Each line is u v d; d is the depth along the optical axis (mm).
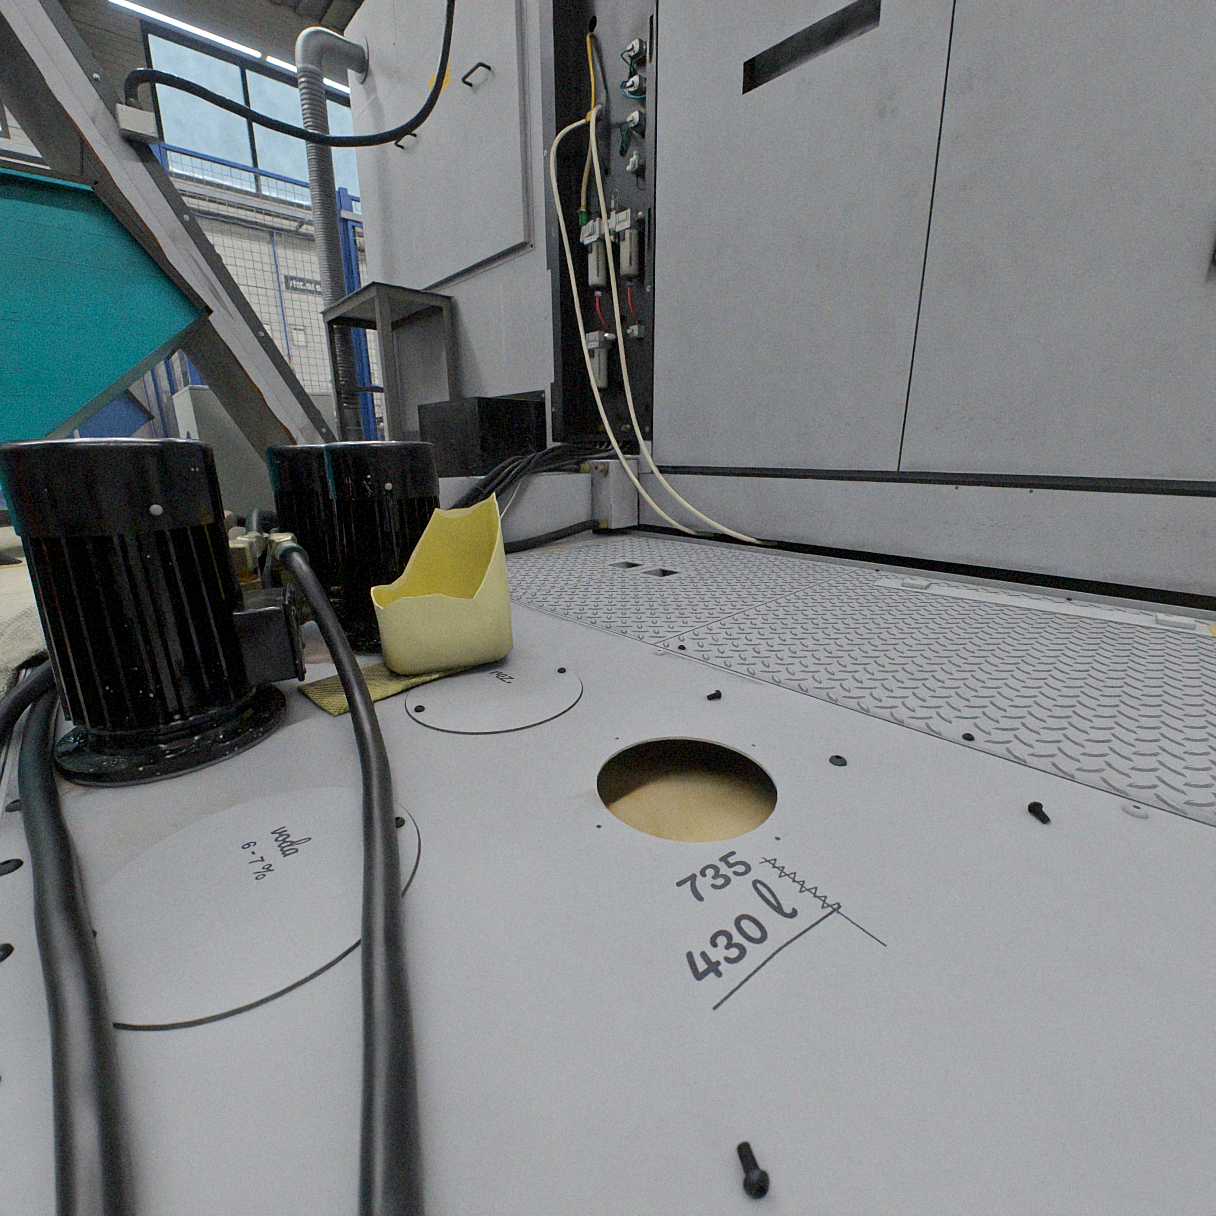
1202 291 789
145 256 1255
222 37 4216
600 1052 237
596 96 1612
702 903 317
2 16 1100
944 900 317
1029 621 836
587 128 1661
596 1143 204
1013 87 890
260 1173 194
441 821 389
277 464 826
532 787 429
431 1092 221
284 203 5863
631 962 280
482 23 1736
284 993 262
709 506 1516
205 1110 213
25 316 1140
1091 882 327
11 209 1092
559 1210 185
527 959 282
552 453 1543
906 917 305
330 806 402
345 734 510
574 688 603
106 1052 216
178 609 442
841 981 268
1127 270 842
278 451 819
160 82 1283
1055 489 987
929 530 1129
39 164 4472
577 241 1751
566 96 1637
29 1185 187
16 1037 238
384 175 2415
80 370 1219
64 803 405
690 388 1486
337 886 327
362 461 652
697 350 1445
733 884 331
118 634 416
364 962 259
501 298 1993
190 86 1315
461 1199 188
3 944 280
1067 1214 180
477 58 1787
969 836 370
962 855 352
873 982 268
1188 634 772
